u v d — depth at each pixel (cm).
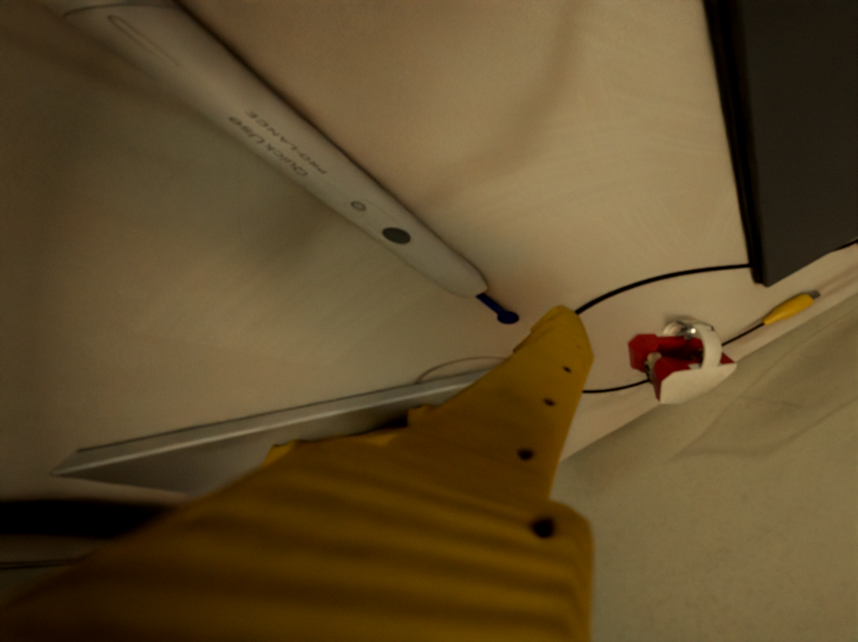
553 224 12.4
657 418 37.6
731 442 32.6
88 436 10.8
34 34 5.4
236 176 7.7
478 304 13.8
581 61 8.9
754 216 15.9
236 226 8.4
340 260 10.1
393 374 14.7
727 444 32.6
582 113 9.9
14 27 5.2
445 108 8.4
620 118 10.5
